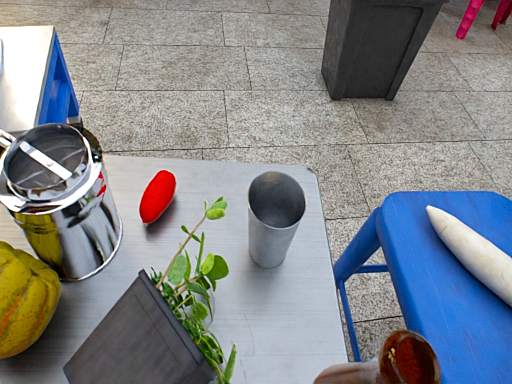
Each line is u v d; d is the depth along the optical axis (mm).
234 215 463
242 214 465
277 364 360
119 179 476
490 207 636
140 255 414
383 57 1409
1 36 926
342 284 784
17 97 798
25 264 308
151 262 410
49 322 358
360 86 1499
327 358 369
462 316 503
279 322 386
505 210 636
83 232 346
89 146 353
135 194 464
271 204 429
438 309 505
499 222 617
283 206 425
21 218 309
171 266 312
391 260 570
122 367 264
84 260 371
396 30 1329
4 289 285
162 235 433
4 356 302
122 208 449
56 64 1021
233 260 424
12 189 312
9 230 413
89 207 337
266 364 359
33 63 876
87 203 332
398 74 1462
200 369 277
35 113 775
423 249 565
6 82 823
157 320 278
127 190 466
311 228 465
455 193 647
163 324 276
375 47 1369
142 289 290
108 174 478
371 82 1492
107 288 386
